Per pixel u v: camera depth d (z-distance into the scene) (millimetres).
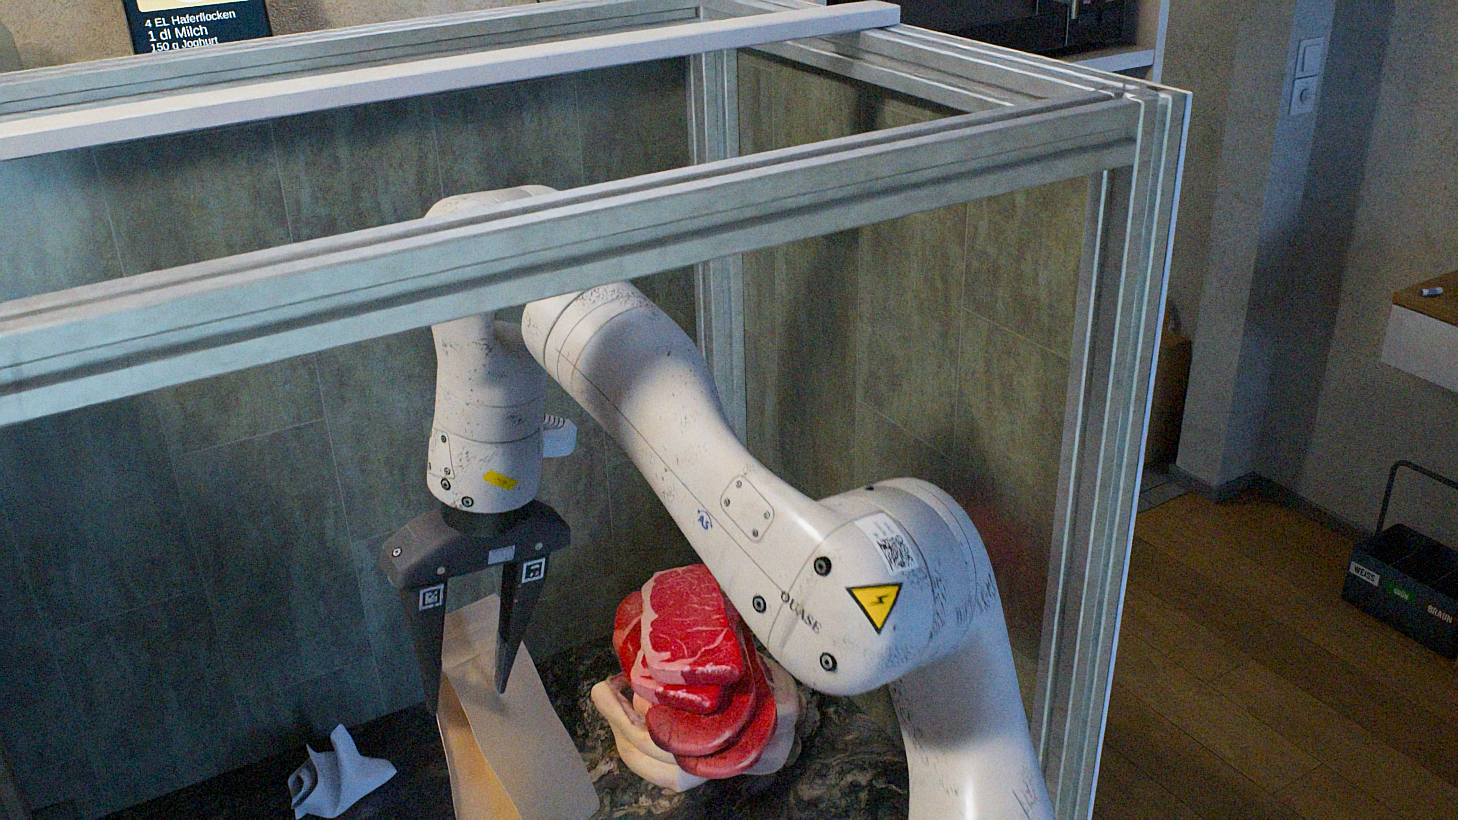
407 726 1367
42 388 505
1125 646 2851
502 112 1189
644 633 1255
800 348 1290
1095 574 934
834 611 560
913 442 1154
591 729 1355
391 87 827
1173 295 3532
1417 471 2814
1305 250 3118
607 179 1274
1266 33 2886
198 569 1207
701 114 1264
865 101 1085
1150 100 773
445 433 795
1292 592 3013
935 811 603
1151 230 822
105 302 516
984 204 983
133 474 1139
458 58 868
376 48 1068
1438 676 2715
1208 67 3229
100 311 507
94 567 1153
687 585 1322
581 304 685
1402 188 2849
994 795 590
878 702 1336
